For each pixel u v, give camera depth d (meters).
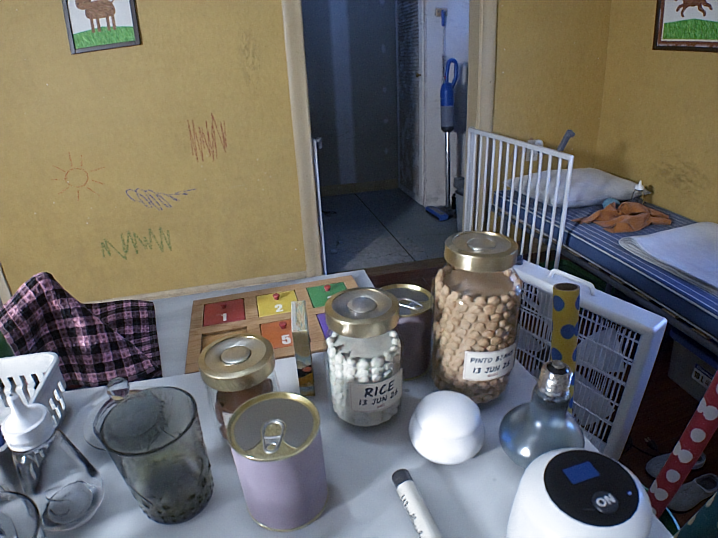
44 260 2.005
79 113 1.784
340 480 0.396
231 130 1.964
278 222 2.193
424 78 3.089
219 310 0.756
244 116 1.951
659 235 1.551
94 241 2.027
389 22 3.428
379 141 3.828
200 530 0.352
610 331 1.118
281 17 1.810
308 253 2.280
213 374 0.384
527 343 1.377
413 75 3.247
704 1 1.549
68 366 0.569
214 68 1.839
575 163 2.419
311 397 0.502
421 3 2.861
